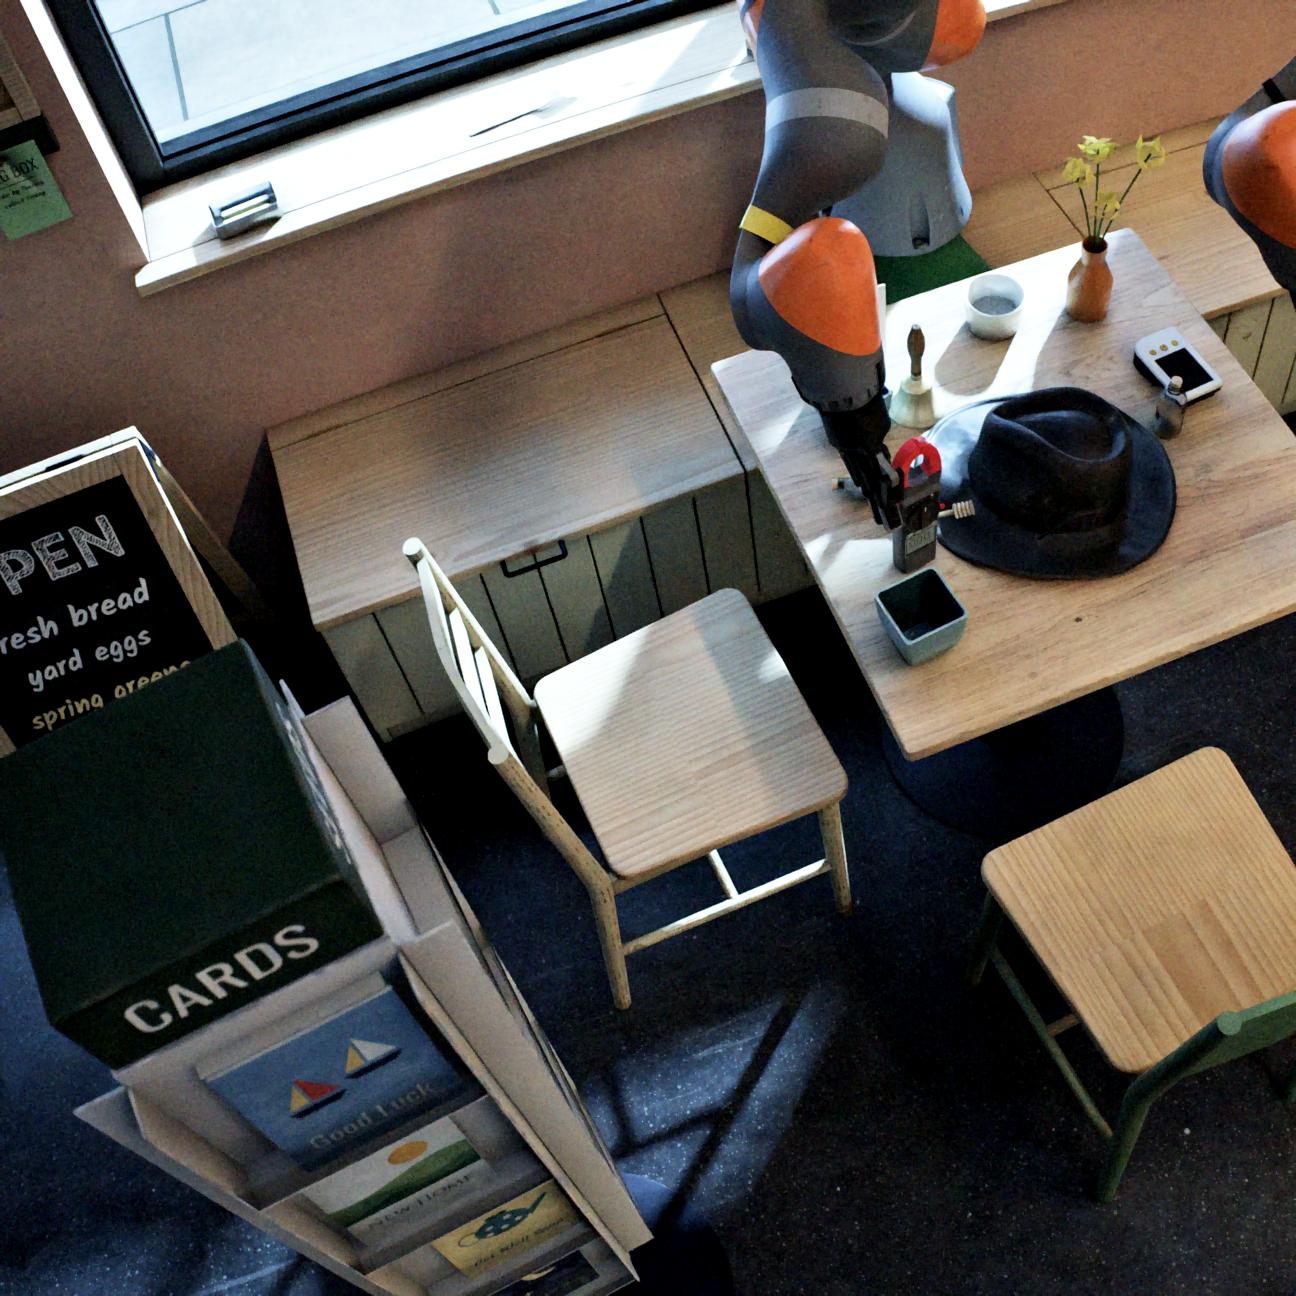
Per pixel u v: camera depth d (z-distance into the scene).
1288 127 1.373
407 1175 1.144
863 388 1.635
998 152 2.712
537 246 2.536
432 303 2.556
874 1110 2.313
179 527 2.262
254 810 0.828
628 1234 1.609
